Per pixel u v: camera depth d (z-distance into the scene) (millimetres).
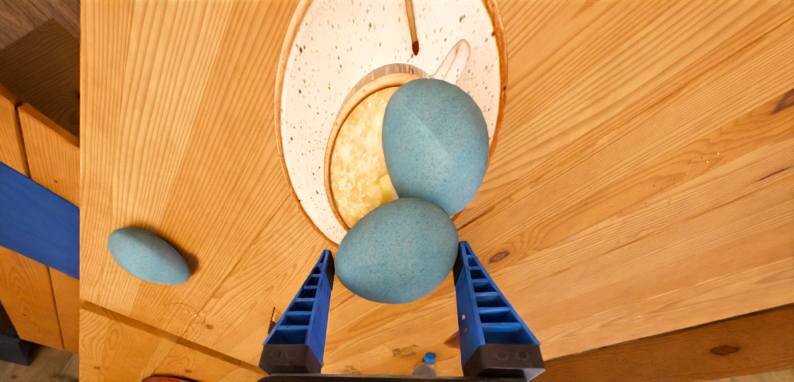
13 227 577
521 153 205
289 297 379
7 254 657
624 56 157
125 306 412
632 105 177
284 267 325
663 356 675
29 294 807
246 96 179
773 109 177
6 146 435
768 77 163
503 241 280
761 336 579
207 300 391
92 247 305
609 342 470
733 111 178
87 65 167
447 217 122
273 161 215
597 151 202
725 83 166
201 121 192
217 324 454
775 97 171
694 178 217
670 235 267
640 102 175
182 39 156
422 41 149
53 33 535
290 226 271
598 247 283
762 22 144
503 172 218
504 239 277
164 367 649
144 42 158
